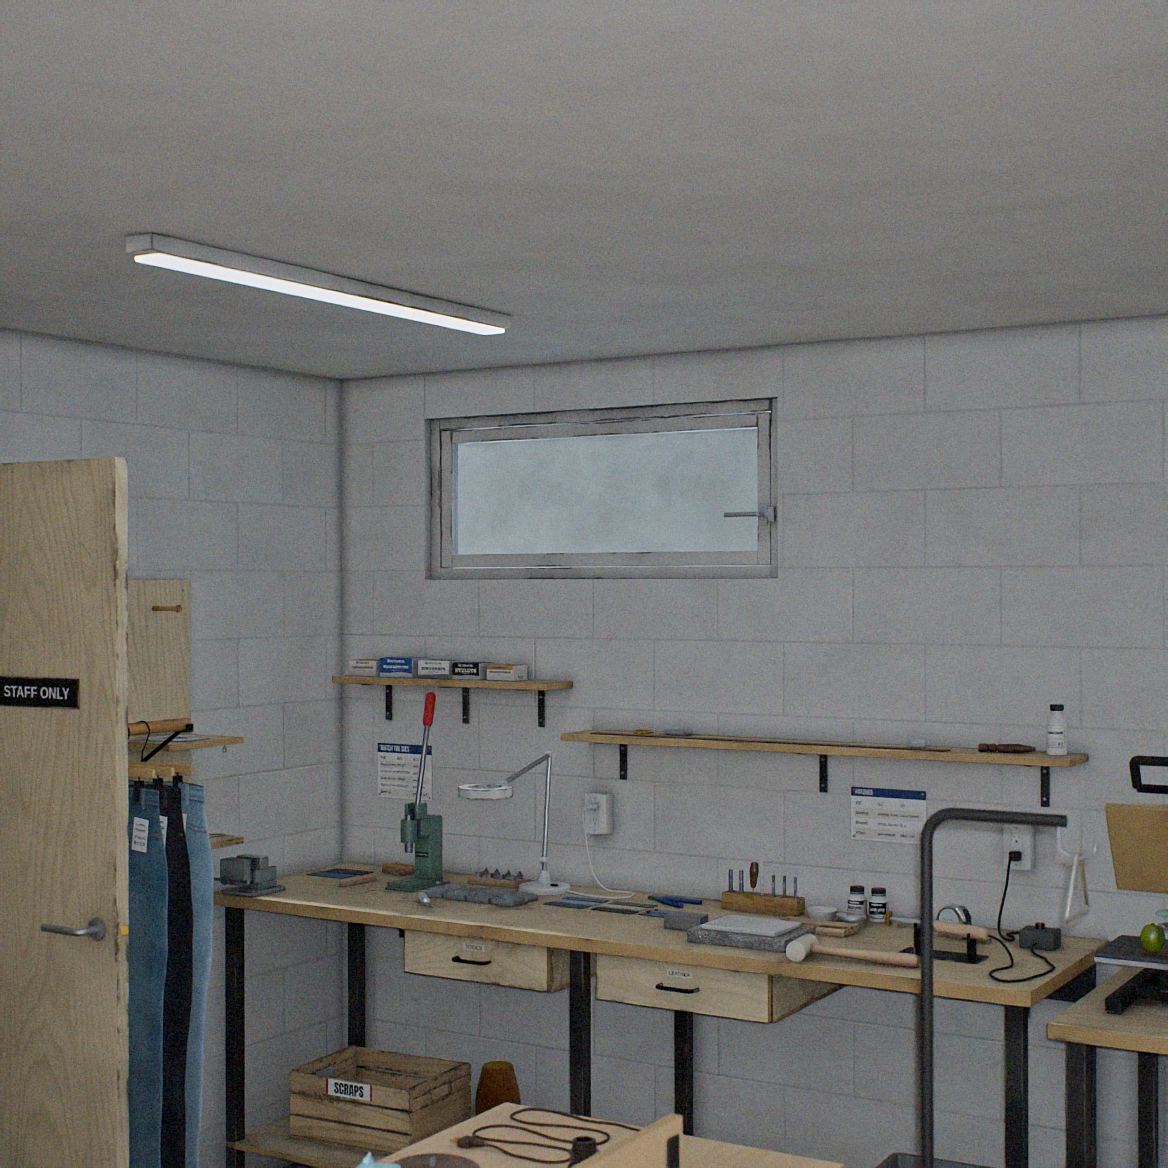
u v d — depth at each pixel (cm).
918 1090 463.3
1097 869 438.7
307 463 549.8
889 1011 467.4
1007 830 446.0
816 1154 478.5
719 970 423.9
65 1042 408.2
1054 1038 374.1
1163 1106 430.5
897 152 266.9
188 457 505.1
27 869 414.8
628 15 202.2
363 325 444.6
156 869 428.1
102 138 257.4
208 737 484.9
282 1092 539.3
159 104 239.3
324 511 556.8
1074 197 298.4
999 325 447.1
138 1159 432.5
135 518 487.4
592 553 519.1
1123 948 392.0
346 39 210.9
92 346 474.1
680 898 489.4
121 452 483.0
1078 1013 382.8
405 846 512.2
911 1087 464.3
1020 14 202.1
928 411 461.5
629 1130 298.5
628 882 509.0
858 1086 472.1
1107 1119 437.6
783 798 483.4
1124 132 255.3
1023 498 448.3
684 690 499.4
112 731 400.1
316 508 553.5
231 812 520.2
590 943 439.9
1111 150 266.0
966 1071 456.4
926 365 461.7
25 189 290.6
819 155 268.7
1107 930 437.5
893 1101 466.9
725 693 492.6
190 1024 439.7
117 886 399.8
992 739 452.7
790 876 482.3
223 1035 517.1
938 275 374.0
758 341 475.8
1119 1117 436.0
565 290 392.1
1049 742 435.8
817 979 407.9
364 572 559.3
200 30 207.3
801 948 412.4
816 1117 478.5
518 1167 279.7
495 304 411.6
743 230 325.8
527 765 527.2
